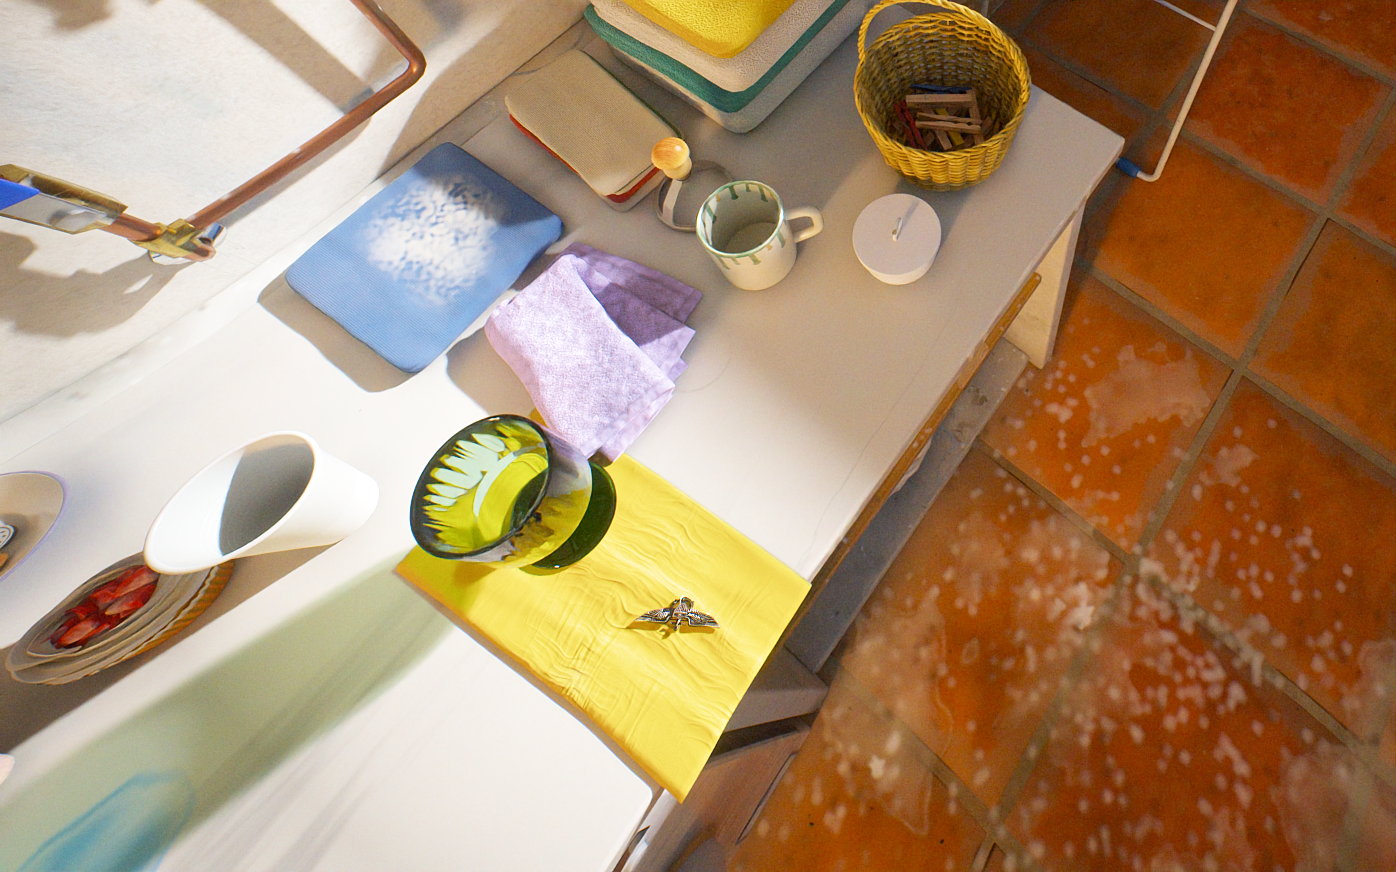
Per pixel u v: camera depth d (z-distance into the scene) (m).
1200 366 1.760
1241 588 1.551
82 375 0.875
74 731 0.745
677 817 0.878
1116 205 1.954
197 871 0.702
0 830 0.727
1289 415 1.711
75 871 0.711
